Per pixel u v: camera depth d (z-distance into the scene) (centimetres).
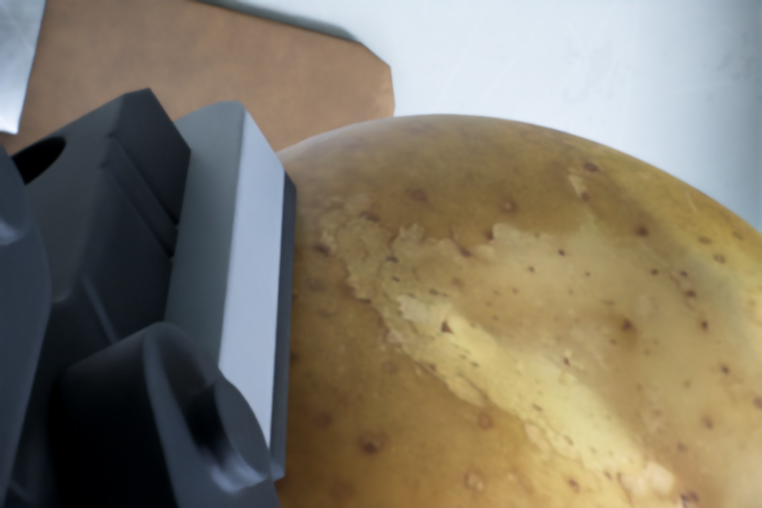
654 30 34.0
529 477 11.5
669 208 13.4
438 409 11.5
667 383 12.5
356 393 11.4
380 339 11.7
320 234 12.3
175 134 11.8
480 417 11.6
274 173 12.0
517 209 12.7
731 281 13.1
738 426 12.6
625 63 33.8
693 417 12.5
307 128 30.9
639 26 33.8
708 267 13.1
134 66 29.4
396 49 31.8
